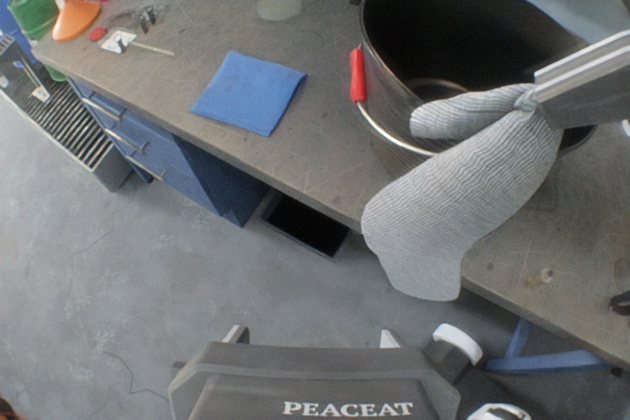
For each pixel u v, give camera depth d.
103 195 1.505
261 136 0.574
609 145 0.601
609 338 0.442
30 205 1.471
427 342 1.293
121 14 0.732
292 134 0.576
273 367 0.127
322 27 0.688
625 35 0.094
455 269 0.317
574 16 0.634
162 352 1.243
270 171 0.548
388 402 0.109
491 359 1.259
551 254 0.503
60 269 1.348
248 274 1.387
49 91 1.413
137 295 1.329
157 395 1.169
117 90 0.619
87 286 1.328
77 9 0.681
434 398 0.127
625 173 0.575
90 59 0.664
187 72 0.633
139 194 1.512
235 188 1.223
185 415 0.123
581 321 0.457
